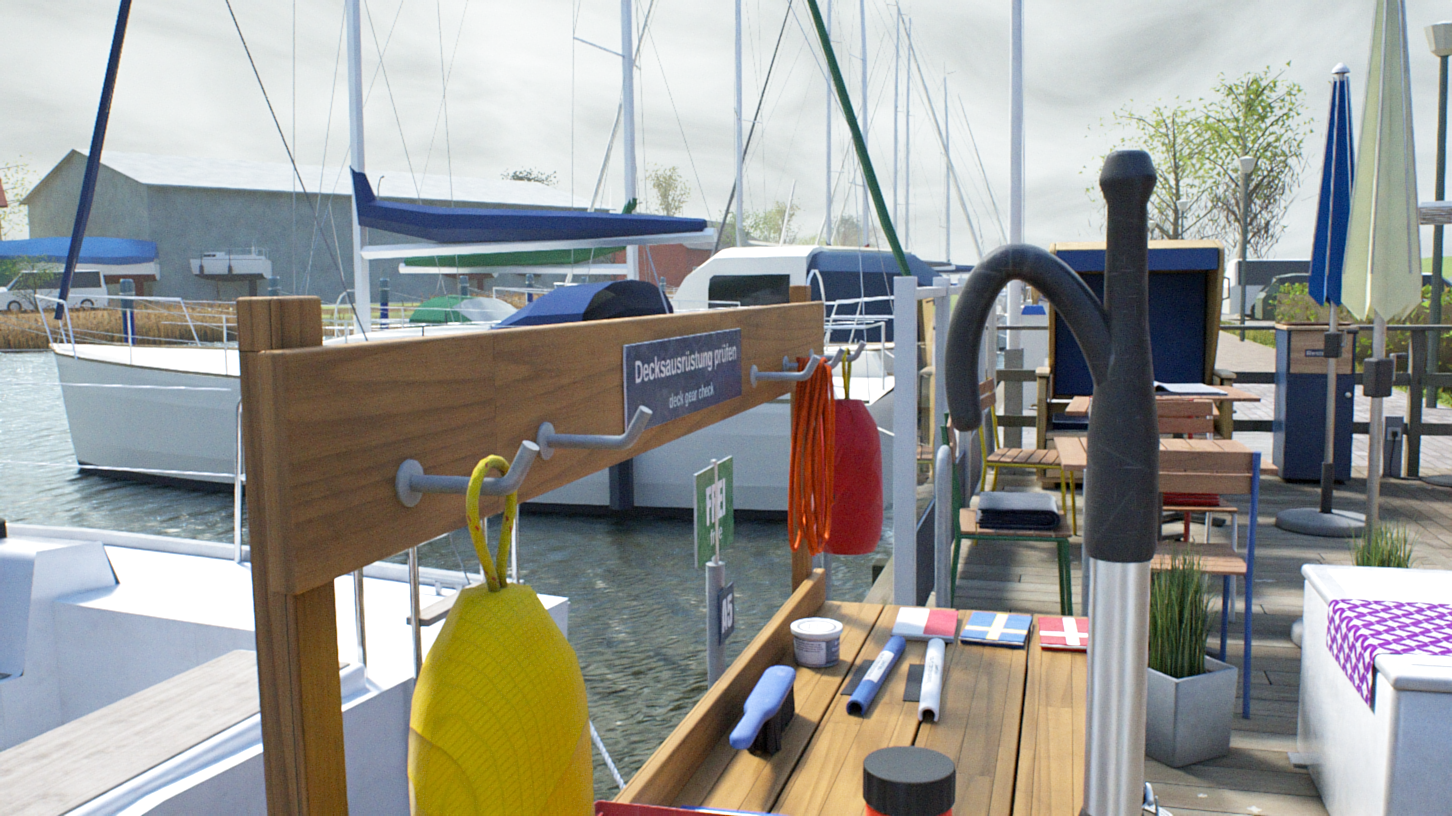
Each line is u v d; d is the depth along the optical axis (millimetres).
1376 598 2857
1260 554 5622
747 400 1572
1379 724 2415
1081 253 7338
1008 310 8640
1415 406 7671
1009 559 5621
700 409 1358
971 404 492
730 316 1486
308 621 691
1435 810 2326
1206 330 7680
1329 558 5511
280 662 683
